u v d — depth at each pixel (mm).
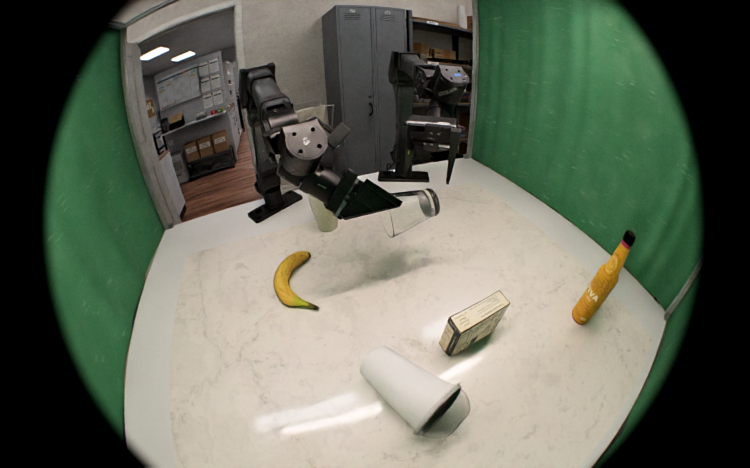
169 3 323
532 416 255
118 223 424
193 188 3078
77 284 206
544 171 746
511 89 760
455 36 2185
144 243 554
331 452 249
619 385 224
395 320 451
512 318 426
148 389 261
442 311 461
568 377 291
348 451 251
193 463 174
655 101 248
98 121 303
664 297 307
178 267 562
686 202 224
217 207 2555
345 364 379
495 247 602
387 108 1967
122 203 452
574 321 386
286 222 725
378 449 254
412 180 901
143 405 226
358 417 300
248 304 479
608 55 335
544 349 354
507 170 928
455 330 337
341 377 359
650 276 370
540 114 680
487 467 203
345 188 392
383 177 923
